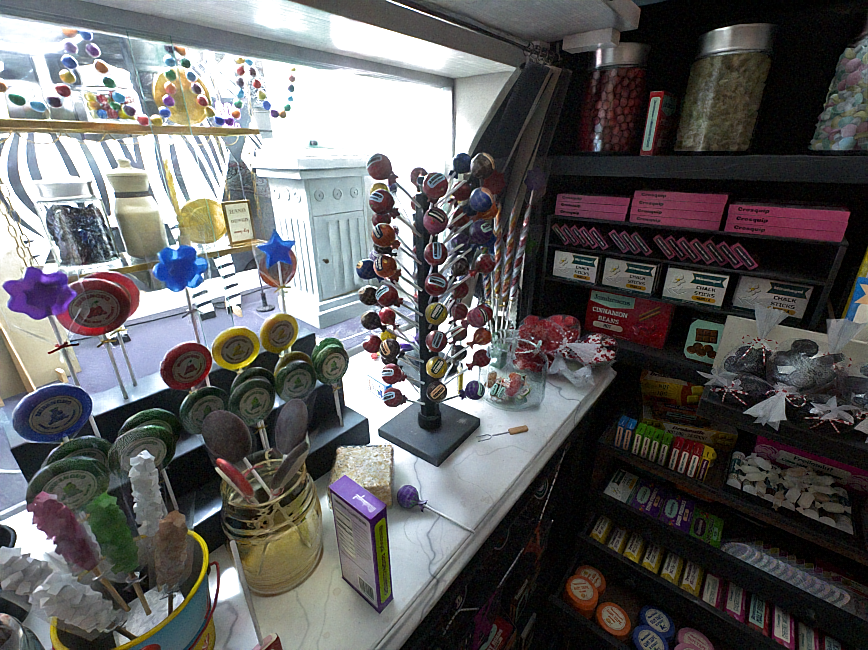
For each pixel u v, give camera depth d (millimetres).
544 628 1325
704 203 770
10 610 425
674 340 975
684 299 843
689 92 760
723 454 941
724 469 897
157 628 330
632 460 926
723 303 841
